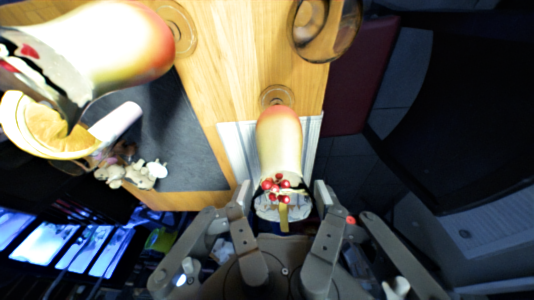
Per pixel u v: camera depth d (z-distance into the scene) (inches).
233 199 5.56
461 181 16.26
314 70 11.18
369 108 25.12
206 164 18.91
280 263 3.28
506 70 11.89
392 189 70.06
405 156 21.45
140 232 119.65
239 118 14.32
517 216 33.92
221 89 12.52
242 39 10.14
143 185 18.00
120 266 103.72
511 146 13.00
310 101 12.80
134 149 17.04
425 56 34.75
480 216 40.26
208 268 137.88
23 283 76.21
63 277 74.99
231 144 16.47
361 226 4.15
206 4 9.06
